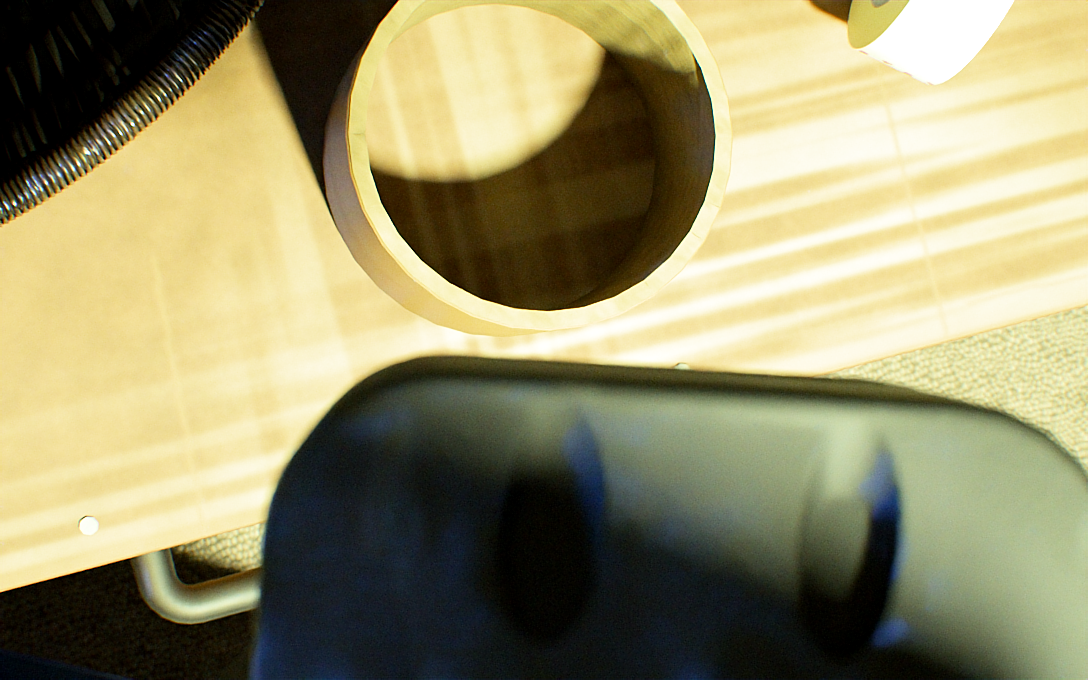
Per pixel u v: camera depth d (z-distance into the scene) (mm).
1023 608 109
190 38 362
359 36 443
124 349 432
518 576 110
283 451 438
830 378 132
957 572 109
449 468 107
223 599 455
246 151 438
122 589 1153
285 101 440
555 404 107
